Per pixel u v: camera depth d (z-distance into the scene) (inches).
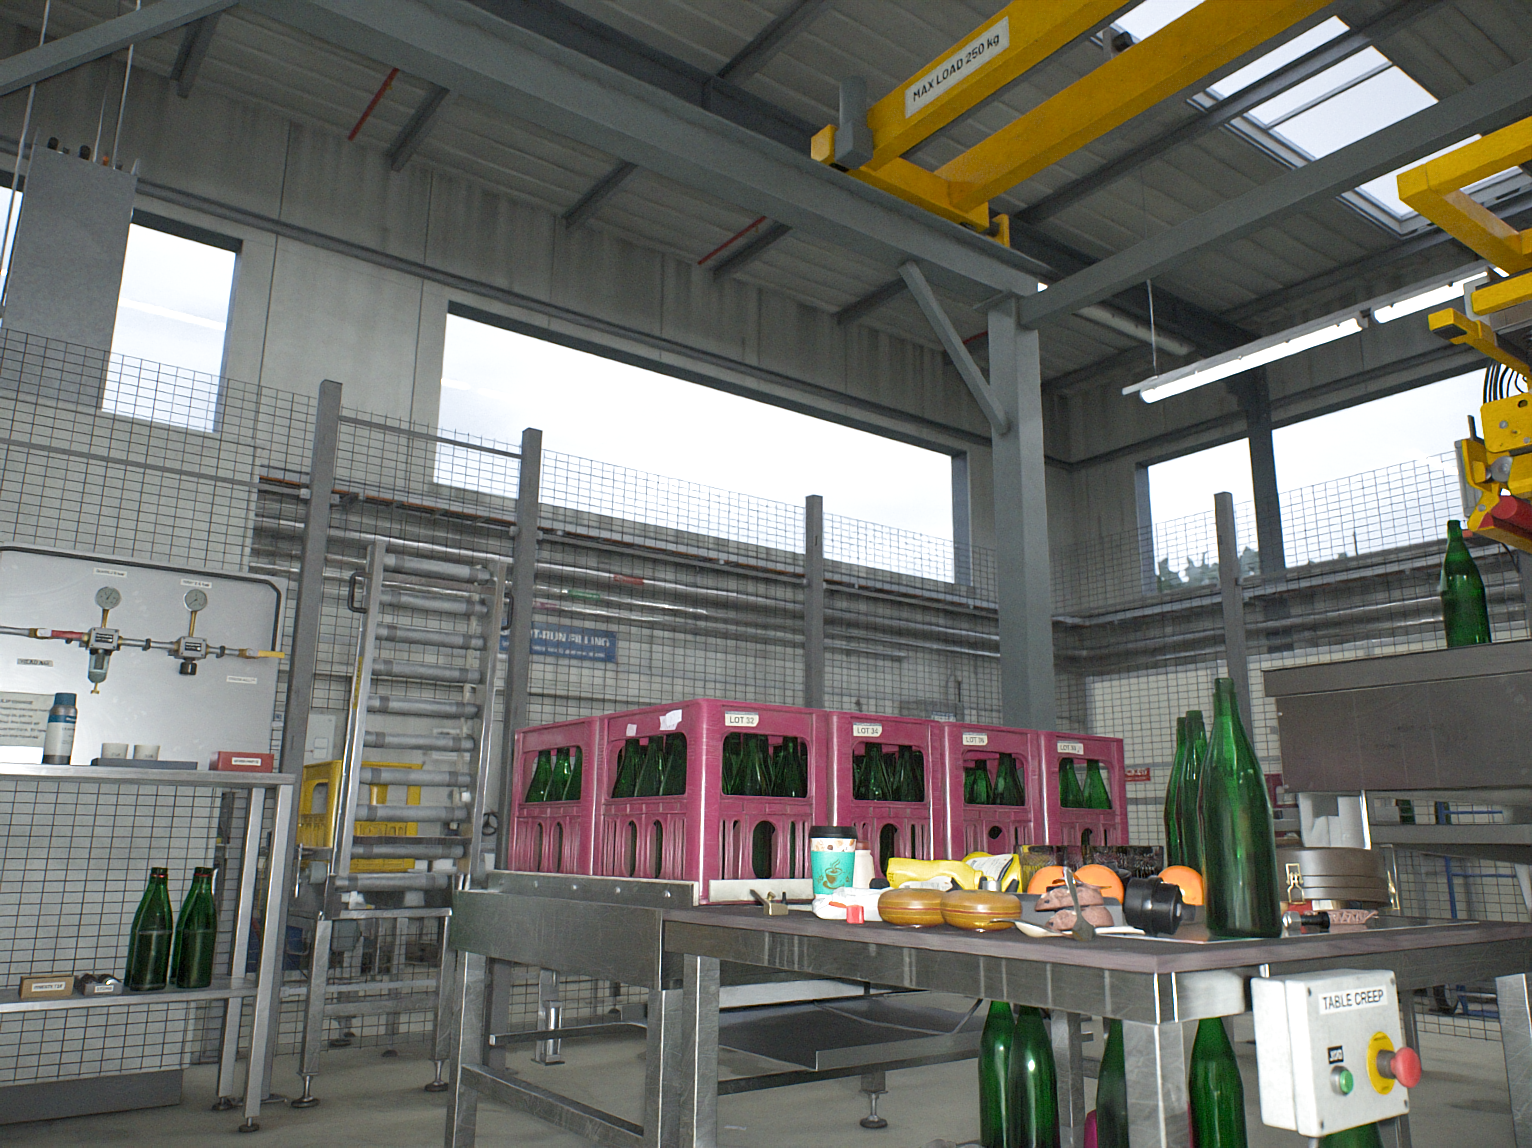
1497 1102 138.27
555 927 86.16
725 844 80.59
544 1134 119.30
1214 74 186.97
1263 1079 47.87
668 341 374.74
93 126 282.08
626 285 369.93
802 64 289.04
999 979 51.88
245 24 275.73
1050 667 214.59
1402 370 385.02
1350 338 401.27
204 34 273.04
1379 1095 49.03
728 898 78.88
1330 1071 47.15
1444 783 92.52
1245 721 187.72
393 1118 125.58
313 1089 139.76
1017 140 210.07
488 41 169.02
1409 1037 157.71
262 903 156.59
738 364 391.94
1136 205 352.73
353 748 134.50
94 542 135.48
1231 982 48.50
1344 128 323.80
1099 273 213.32
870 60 288.47
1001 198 347.03
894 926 60.25
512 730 159.27
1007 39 181.20
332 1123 123.14
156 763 125.04
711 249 378.36
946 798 94.01
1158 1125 44.98
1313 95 309.71
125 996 115.12
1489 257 122.10
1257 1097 139.88
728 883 79.10
